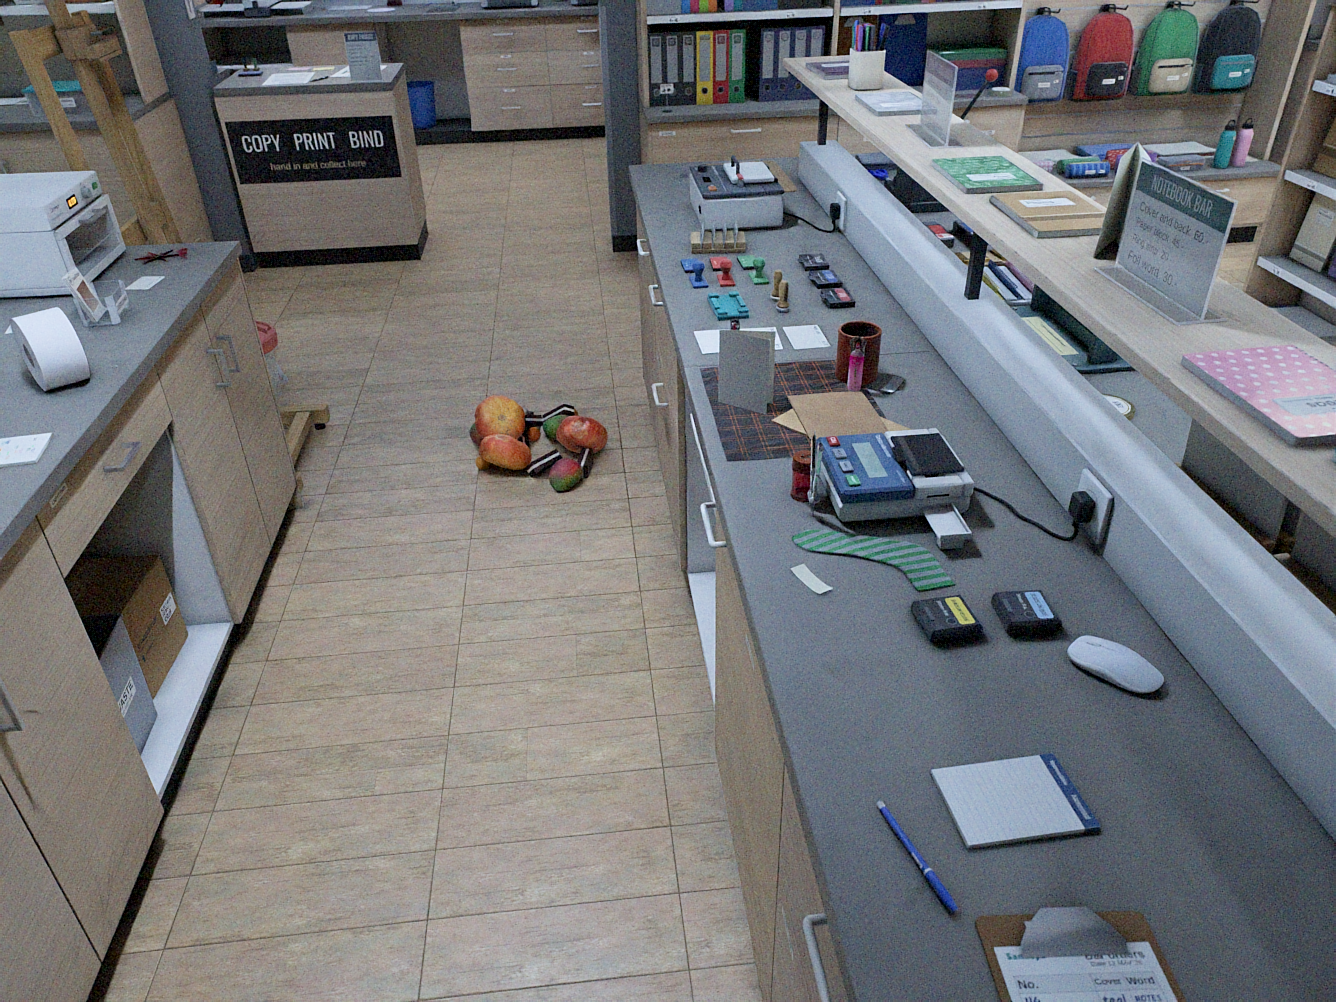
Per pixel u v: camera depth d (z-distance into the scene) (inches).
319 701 100.19
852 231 105.53
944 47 193.56
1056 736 46.84
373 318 184.83
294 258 208.71
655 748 93.80
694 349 84.69
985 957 37.63
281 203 201.17
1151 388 76.55
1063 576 57.09
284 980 75.30
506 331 178.34
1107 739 46.62
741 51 182.88
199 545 99.00
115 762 76.81
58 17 108.23
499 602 112.93
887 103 96.53
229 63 283.94
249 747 95.21
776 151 185.95
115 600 91.35
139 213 119.73
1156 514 54.17
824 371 80.38
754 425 73.01
